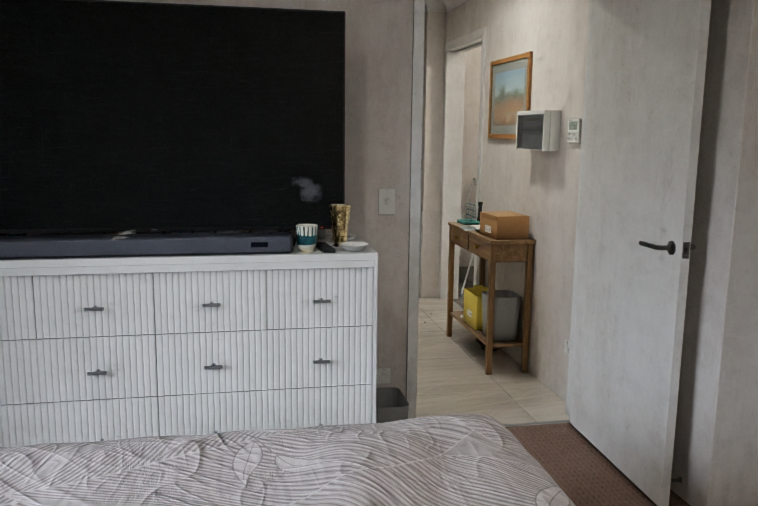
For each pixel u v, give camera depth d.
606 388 3.112
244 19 2.632
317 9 2.961
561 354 3.827
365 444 1.726
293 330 2.637
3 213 2.579
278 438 1.838
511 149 4.466
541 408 3.699
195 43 2.612
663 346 2.661
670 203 2.602
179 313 2.546
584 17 3.501
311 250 2.634
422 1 3.028
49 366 2.488
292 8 2.941
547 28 3.918
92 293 2.476
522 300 4.340
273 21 2.653
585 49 3.498
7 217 2.584
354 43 3.013
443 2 5.691
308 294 2.627
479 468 1.693
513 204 4.452
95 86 2.570
